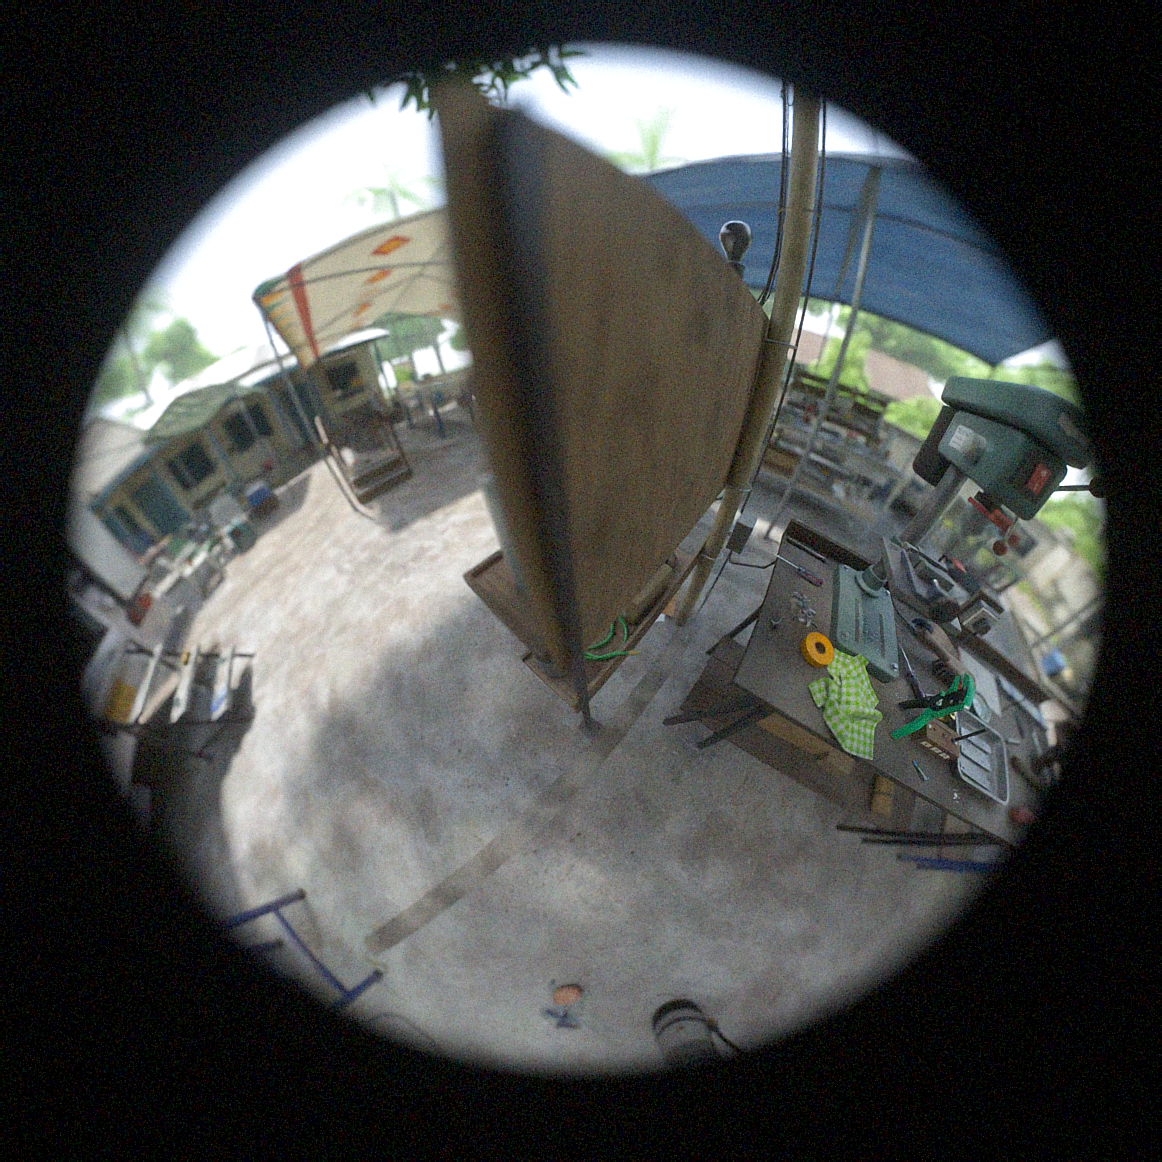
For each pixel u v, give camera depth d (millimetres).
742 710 779
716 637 1257
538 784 811
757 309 303
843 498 1784
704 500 569
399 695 1045
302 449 4802
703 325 200
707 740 783
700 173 519
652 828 669
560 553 168
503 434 117
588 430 162
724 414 397
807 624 430
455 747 898
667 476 311
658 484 300
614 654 639
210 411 1819
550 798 766
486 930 358
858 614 397
